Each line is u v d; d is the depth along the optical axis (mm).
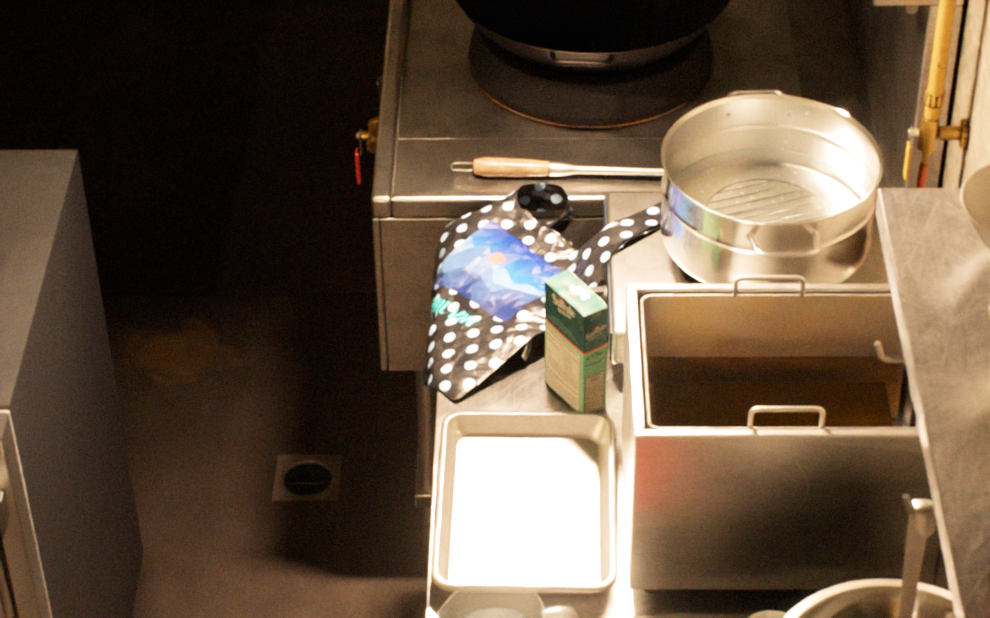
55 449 3121
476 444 2850
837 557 2587
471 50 3538
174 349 4259
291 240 4518
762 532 2562
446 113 3460
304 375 4198
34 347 2991
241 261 4467
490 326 2998
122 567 3628
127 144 4783
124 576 3645
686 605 2634
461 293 3064
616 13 3607
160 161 4734
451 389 2921
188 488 3967
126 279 4426
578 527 2733
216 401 4144
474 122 3440
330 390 4165
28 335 2955
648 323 2689
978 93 2947
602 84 3390
